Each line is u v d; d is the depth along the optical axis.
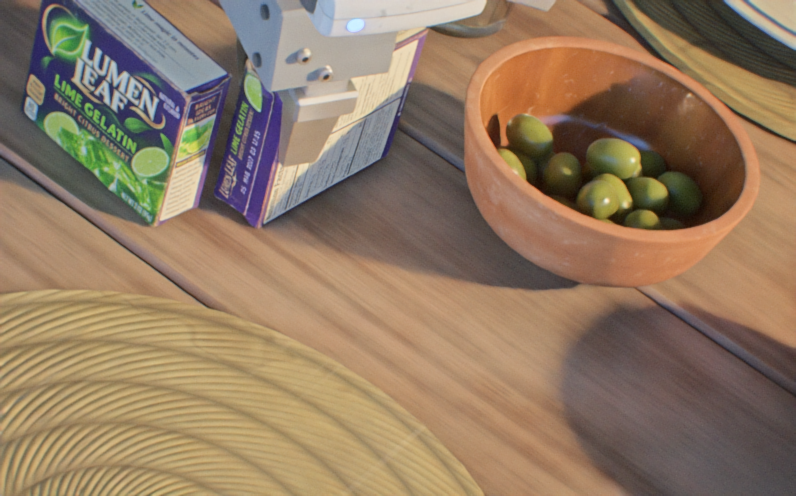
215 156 1.001
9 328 0.887
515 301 0.982
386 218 1.000
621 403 0.953
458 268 0.988
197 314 0.919
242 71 0.966
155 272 0.939
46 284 0.918
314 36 0.878
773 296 1.029
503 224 0.970
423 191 1.019
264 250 0.965
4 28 1.027
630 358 0.975
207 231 0.965
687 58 1.136
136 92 0.928
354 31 0.813
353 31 0.813
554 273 0.978
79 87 0.953
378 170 1.022
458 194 1.024
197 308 0.921
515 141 1.009
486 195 0.971
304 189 0.984
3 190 0.951
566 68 1.034
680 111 1.033
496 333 0.965
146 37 0.930
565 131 1.046
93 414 0.866
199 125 0.929
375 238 0.989
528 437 0.925
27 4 1.044
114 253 0.941
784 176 1.096
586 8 1.155
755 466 0.947
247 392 0.895
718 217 0.992
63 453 0.848
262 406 0.891
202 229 0.965
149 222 0.956
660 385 0.967
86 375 0.880
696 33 1.153
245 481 0.861
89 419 0.864
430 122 1.056
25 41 1.024
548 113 1.042
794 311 1.025
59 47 0.953
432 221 1.006
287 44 0.876
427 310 0.964
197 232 0.963
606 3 1.163
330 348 0.933
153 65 0.918
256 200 0.965
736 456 0.948
